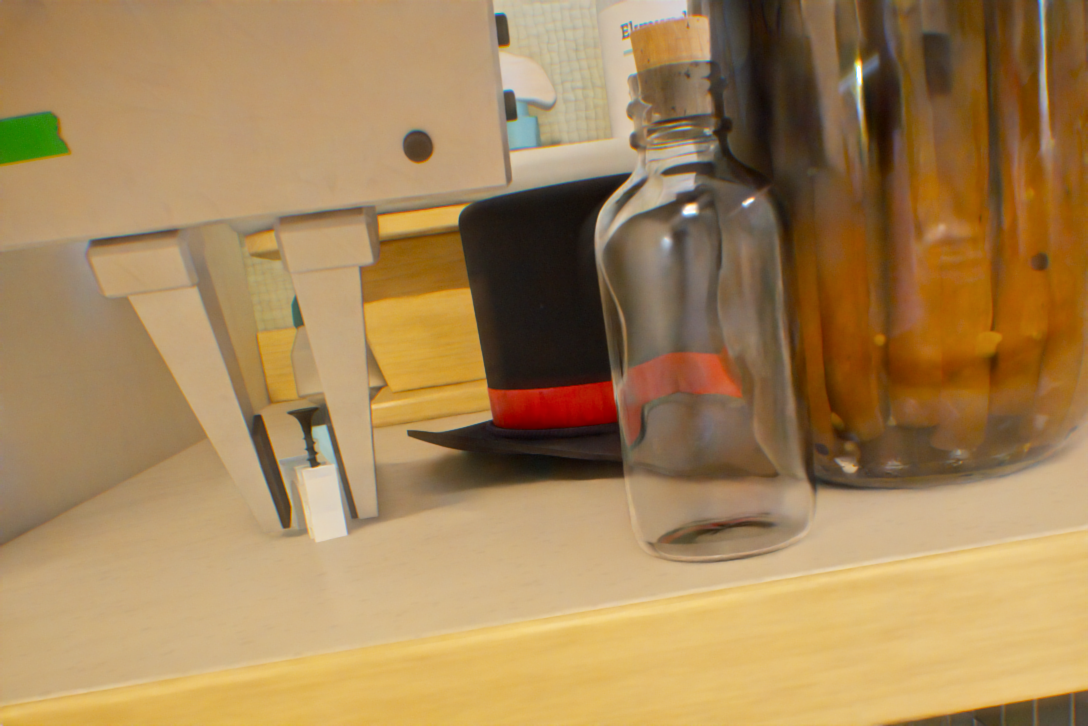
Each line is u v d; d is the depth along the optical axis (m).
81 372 0.447
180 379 0.257
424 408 0.532
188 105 0.207
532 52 0.754
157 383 0.540
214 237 0.694
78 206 0.216
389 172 0.223
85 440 0.440
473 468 0.371
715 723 0.200
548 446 0.326
